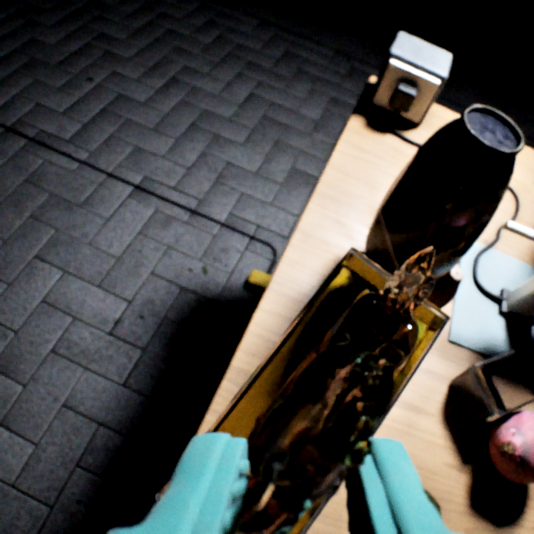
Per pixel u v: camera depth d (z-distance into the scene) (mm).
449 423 449
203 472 68
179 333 1214
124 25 1966
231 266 1390
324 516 366
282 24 2335
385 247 454
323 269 521
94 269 1250
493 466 433
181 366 1169
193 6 2212
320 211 572
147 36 1961
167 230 1400
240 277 1376
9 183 1328
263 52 2127
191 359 1184
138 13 2051
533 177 754
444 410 457
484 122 372
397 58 657
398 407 445
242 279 1374
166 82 1812
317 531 357
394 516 59
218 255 1399
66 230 1295
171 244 1375
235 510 68
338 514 370
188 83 1842
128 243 1336
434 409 454
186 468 70
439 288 371
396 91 662
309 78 2101
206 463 71
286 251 521
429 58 673
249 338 446
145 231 1375
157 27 2022
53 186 1369
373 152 670
